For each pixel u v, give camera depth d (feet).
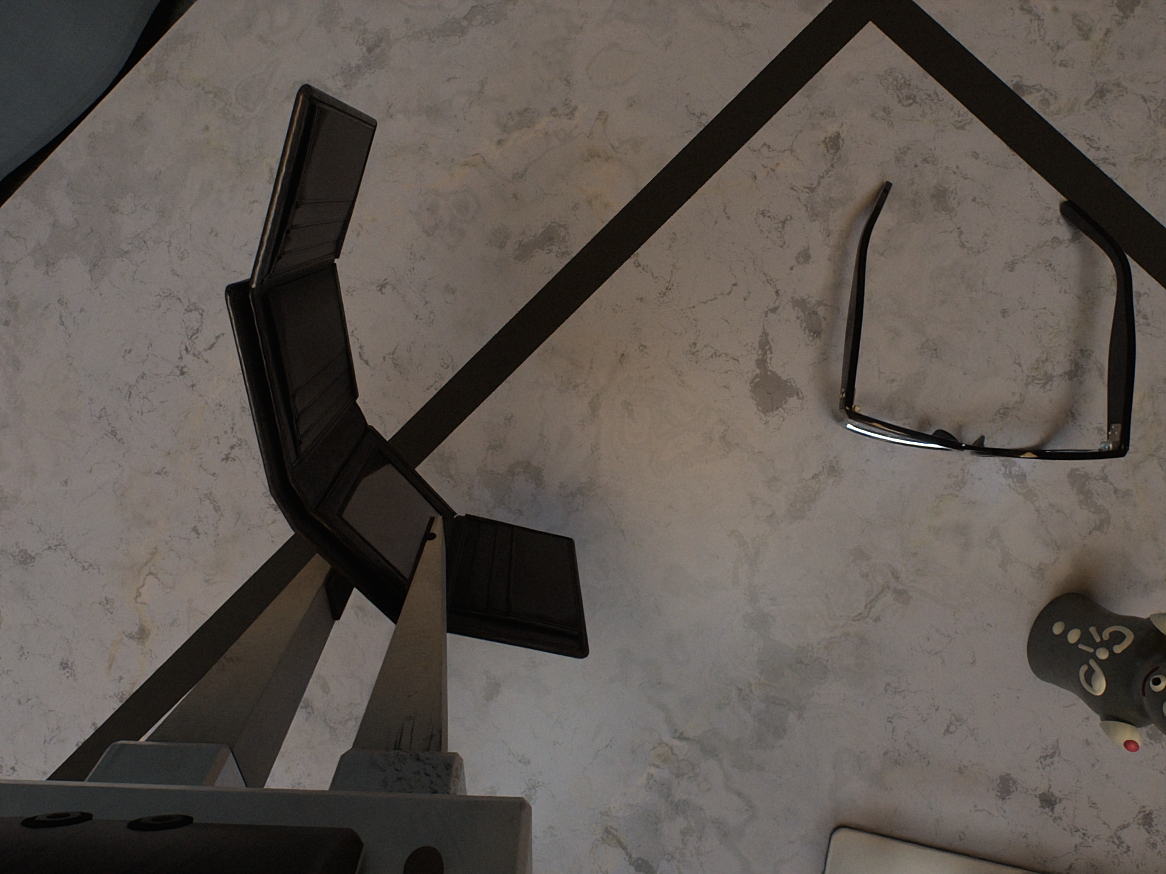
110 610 1.296
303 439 0.611
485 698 1.222
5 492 1.323
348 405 0.767
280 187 0.493
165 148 1.305
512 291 1.233
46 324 1.322
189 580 1.282
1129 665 0.930
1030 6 1.155
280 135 1.282
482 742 1.221
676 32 1.213
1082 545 1.130
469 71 1.249
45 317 1.322
